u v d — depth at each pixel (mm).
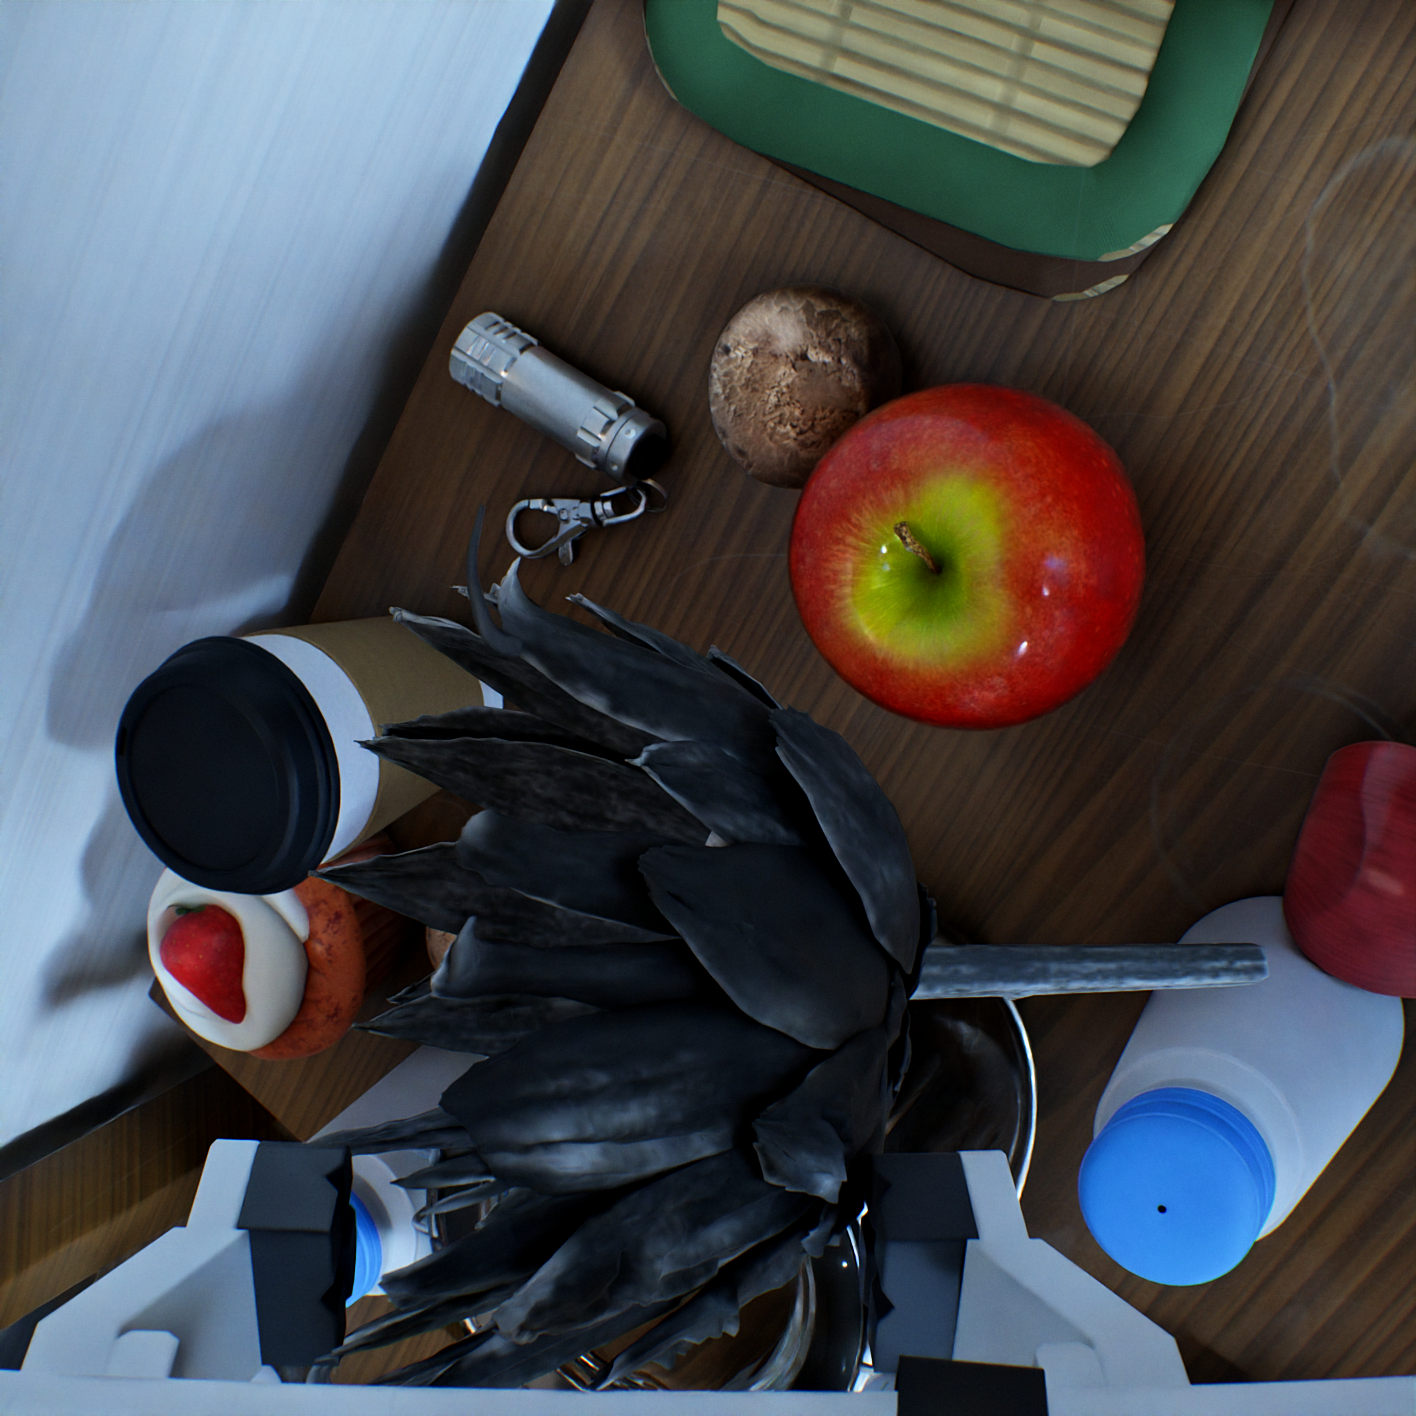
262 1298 200
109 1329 180
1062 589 427
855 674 450
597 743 259
